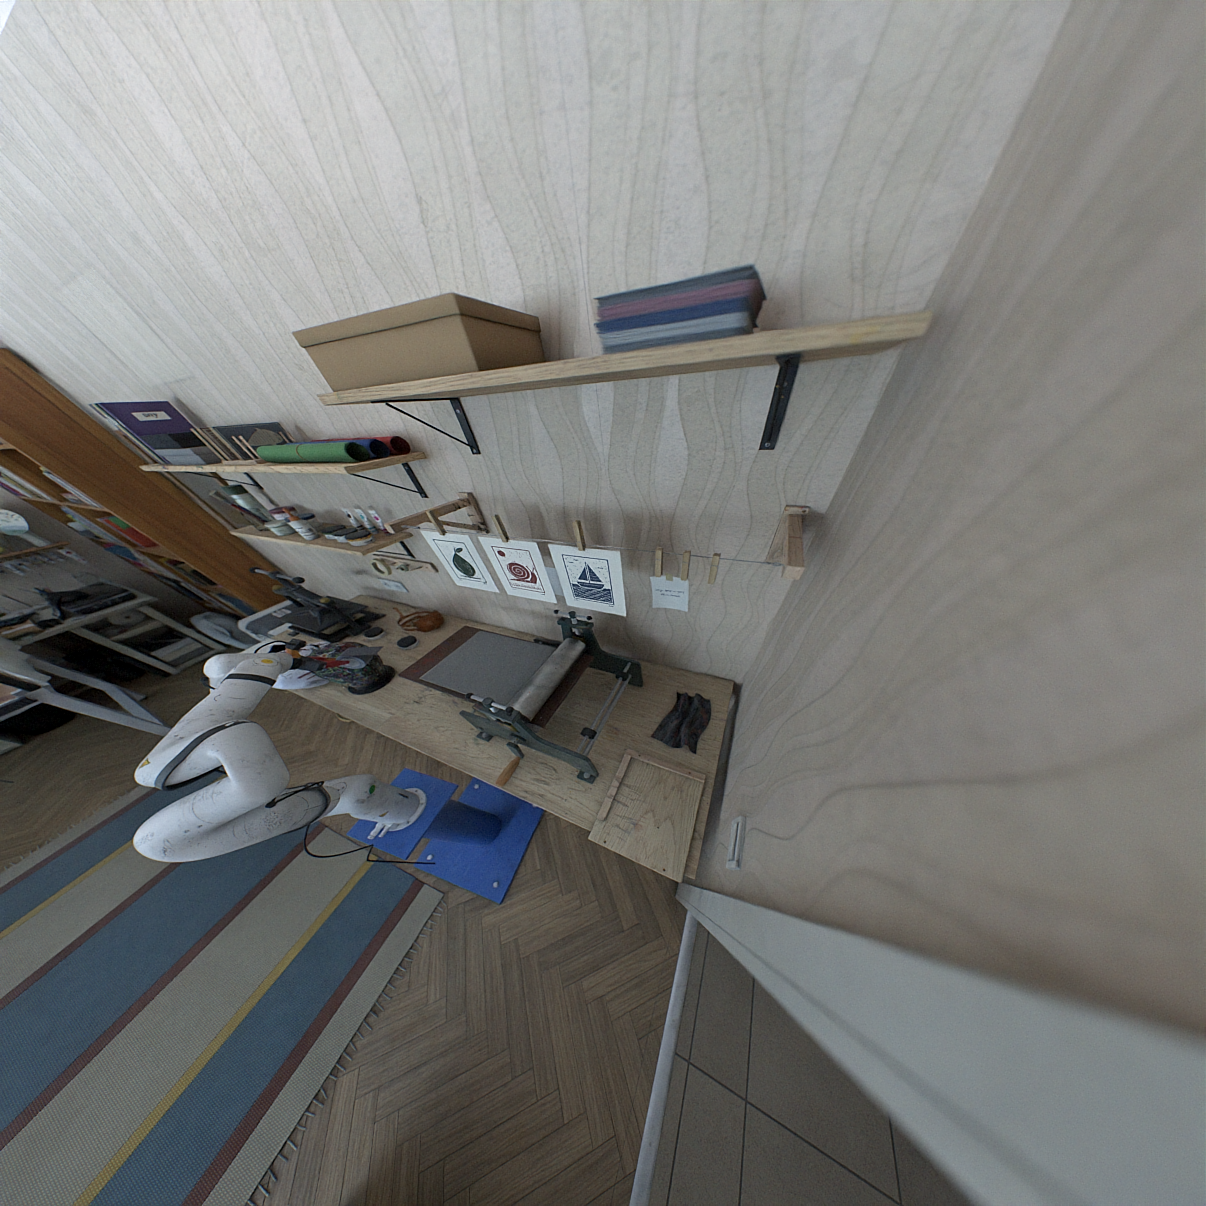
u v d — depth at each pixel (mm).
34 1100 890
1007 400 183
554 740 950
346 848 1361
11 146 611
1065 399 145
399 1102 852
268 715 2027
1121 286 134
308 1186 766
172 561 2016
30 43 481
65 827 1523
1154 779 84
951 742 153
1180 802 79
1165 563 95
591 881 1216
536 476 748
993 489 174
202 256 638
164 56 439
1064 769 105
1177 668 86
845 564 382
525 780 854
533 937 1098
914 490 263
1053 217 189
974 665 153
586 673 1174
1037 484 147
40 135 576
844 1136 773
